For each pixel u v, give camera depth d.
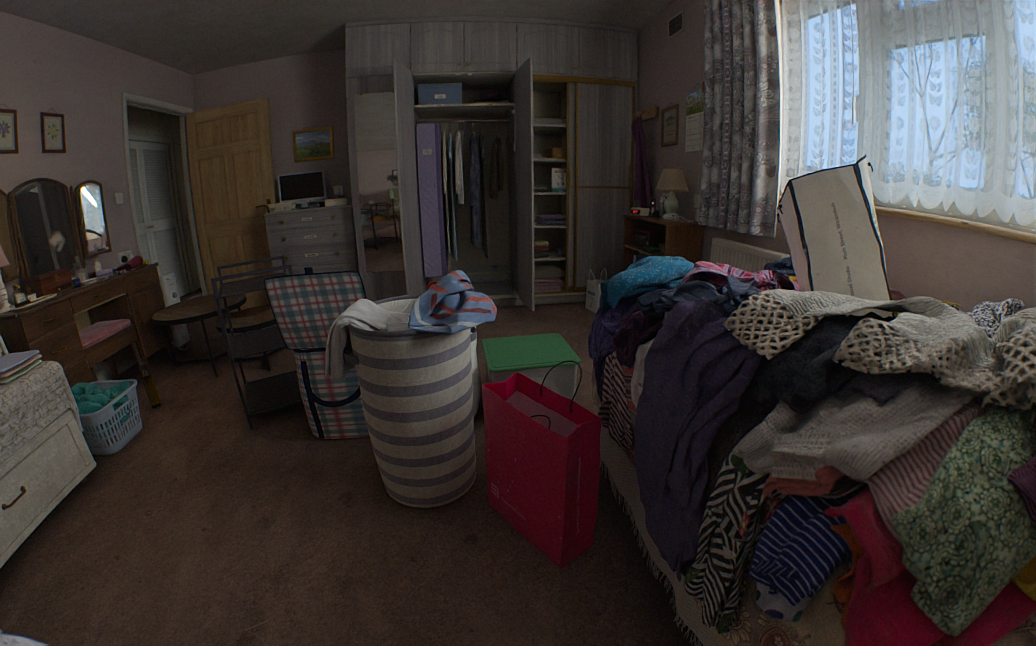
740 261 1.990
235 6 1.869
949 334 0.410
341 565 1.021
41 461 0.890
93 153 1.799
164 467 1.328
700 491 0.696
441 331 1.026
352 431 1.625
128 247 2.269
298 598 0.892
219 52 2.508
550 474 0.970
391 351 1.050
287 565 0.993
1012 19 0.525
